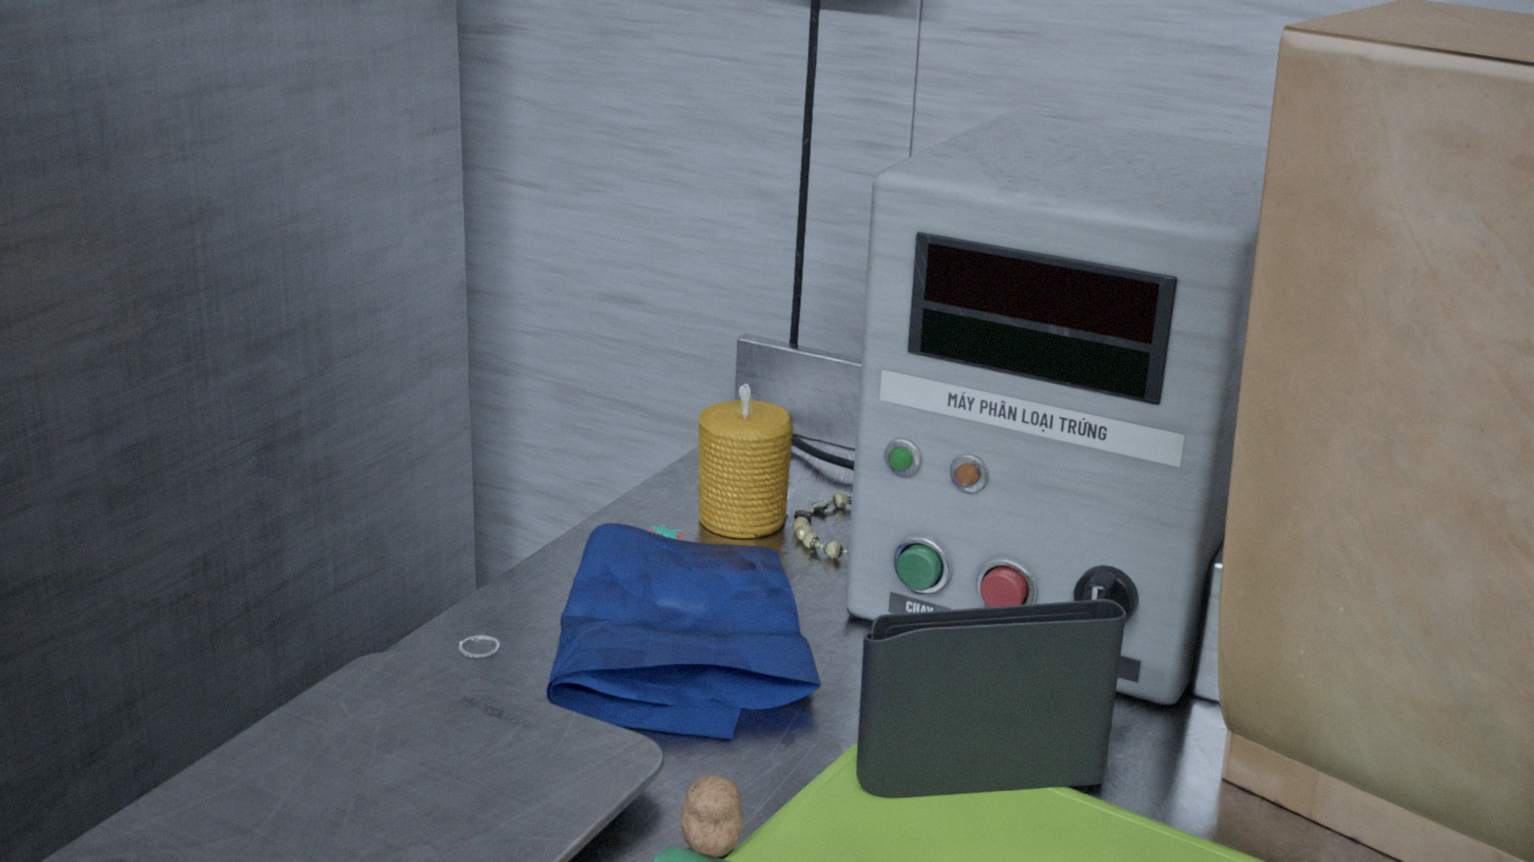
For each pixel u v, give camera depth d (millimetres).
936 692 703
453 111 1151
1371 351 595
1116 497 775
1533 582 583
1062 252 748
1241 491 657
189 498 1007
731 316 1192
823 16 1082
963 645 696
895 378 810
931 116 1069
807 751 757
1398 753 661
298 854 646
